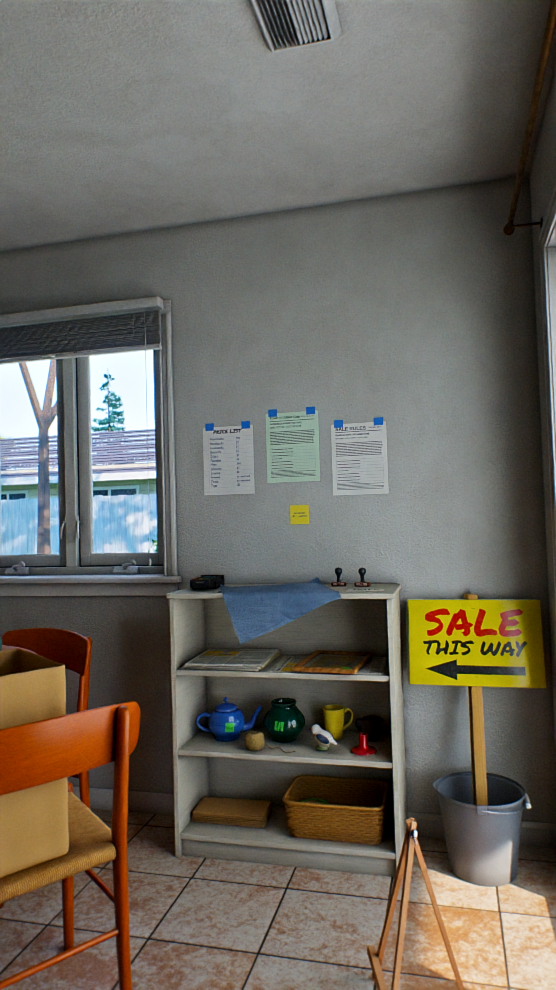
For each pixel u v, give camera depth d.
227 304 2.748
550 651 2.406
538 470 2.434
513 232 2.480
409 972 1.756
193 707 2.557
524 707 2.422
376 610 2.540
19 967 1.823
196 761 2.566
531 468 2.440
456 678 2.370
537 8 1.650
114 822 1.577
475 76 1.902
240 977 1.756
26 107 1.982
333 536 2.611
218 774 2.674
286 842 2.301
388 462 2.568
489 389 2.484
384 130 2.156
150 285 2.835
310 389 2.651
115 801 1.574
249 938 1.918
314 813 2.306
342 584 2.484
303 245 2.676
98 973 1.789
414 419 2.548
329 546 2.614
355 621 2.558
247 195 2.564
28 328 2.921
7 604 2.959
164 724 2.760
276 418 2.681
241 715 2.505
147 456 2.729
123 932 1.562
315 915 2.019
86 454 3.013
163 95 1.945
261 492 2.688
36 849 1.496
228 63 1.816
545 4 1.638
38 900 2.143
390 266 2.588
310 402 2.650
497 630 2.380
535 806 2.403
